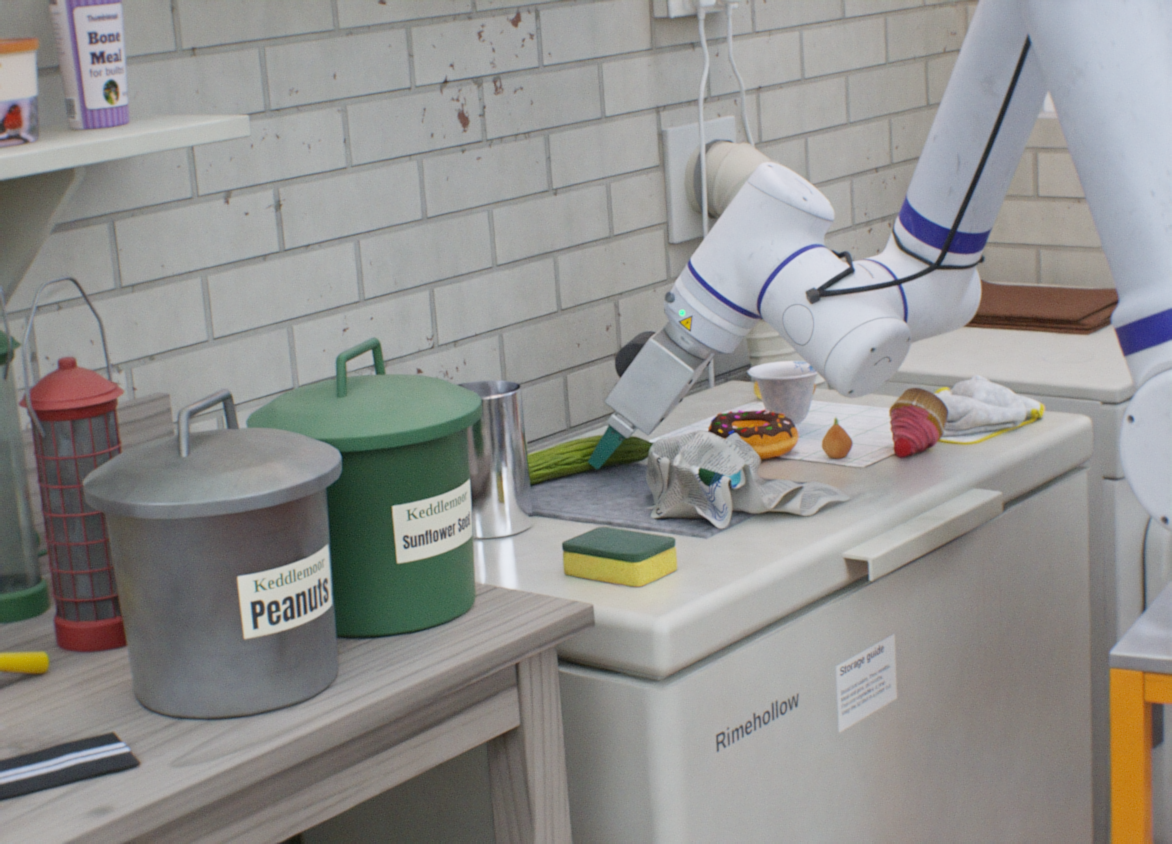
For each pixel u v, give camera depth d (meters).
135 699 1.767
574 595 2.050
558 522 2.295
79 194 2.171
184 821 1.627
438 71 2.550
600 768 2.044
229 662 1.693
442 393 1.885
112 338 2.219
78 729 1.709
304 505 1.706
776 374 2.612
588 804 2.064
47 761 1.634
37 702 1.777
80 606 1.889
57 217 2.001
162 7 2.230
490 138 2.629
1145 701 2.019
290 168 2.385
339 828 2.305
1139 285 1.948
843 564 2.179
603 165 2.797
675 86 2.897
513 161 2.664
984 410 2.508
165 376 2.277
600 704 2.026
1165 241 1.925
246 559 1.678
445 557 1.884
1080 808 2.653
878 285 2.266
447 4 2.551
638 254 2.868
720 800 2.058
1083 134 1.960
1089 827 2.677
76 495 1.866
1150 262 1.934
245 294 2.352
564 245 2.752
